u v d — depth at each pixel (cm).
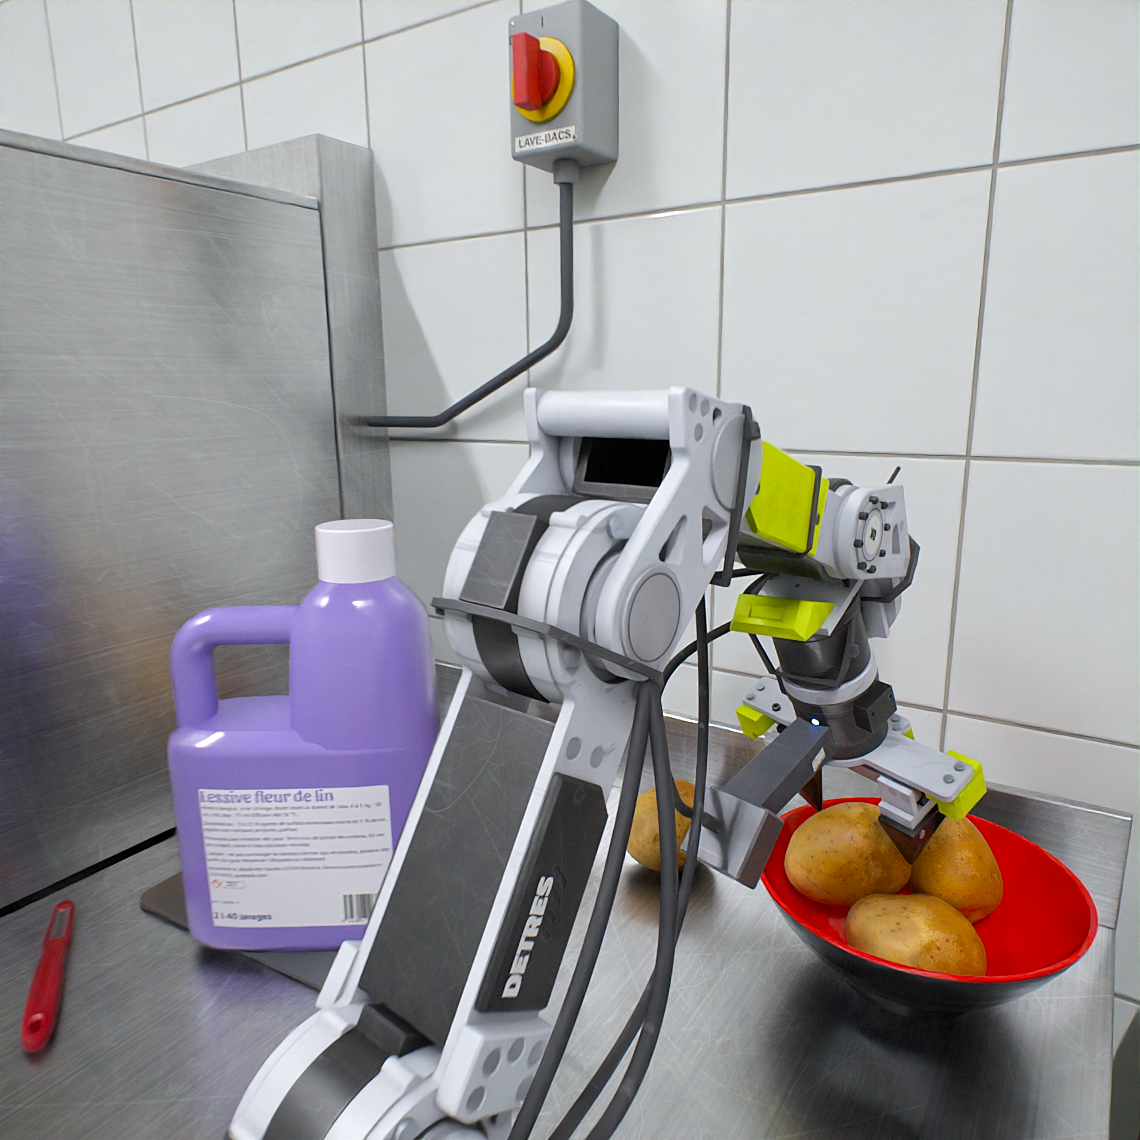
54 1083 49.2
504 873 27.8
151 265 69.6
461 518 90.5
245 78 96.0
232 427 77.5
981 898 55.0
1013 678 63.3
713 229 69.4
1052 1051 50.7
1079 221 55.8
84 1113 47.1
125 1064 50.5
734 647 75.5
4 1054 51.4
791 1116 46.4
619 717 30.8
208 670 58.6
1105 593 58.9
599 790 29.9
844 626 47.6
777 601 45.7
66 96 115.7
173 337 71.9
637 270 73.9
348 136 89.2
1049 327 57.8
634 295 74.5
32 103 120.6
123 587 70.6
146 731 73.8
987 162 58.0
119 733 71.7
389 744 55.9
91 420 66.9
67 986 57.2
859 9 60.5
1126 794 60.6
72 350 65.1
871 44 60.5
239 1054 51.2
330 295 85.2
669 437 30.6
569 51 66.9
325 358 85.6
